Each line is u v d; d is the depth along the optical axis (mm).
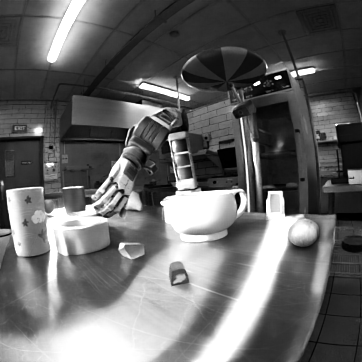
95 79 2658
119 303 154
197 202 311
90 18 1396
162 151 2888
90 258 267
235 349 90
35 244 254
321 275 151
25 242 243
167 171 5382
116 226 493
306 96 1709
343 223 2672
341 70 2251
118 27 1682
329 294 1074
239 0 1294
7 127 2554
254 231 352
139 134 466
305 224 226
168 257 269
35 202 264
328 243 223
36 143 3090
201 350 94
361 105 2611
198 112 2875
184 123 825
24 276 180
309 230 218
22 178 2898
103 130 3854
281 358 71
